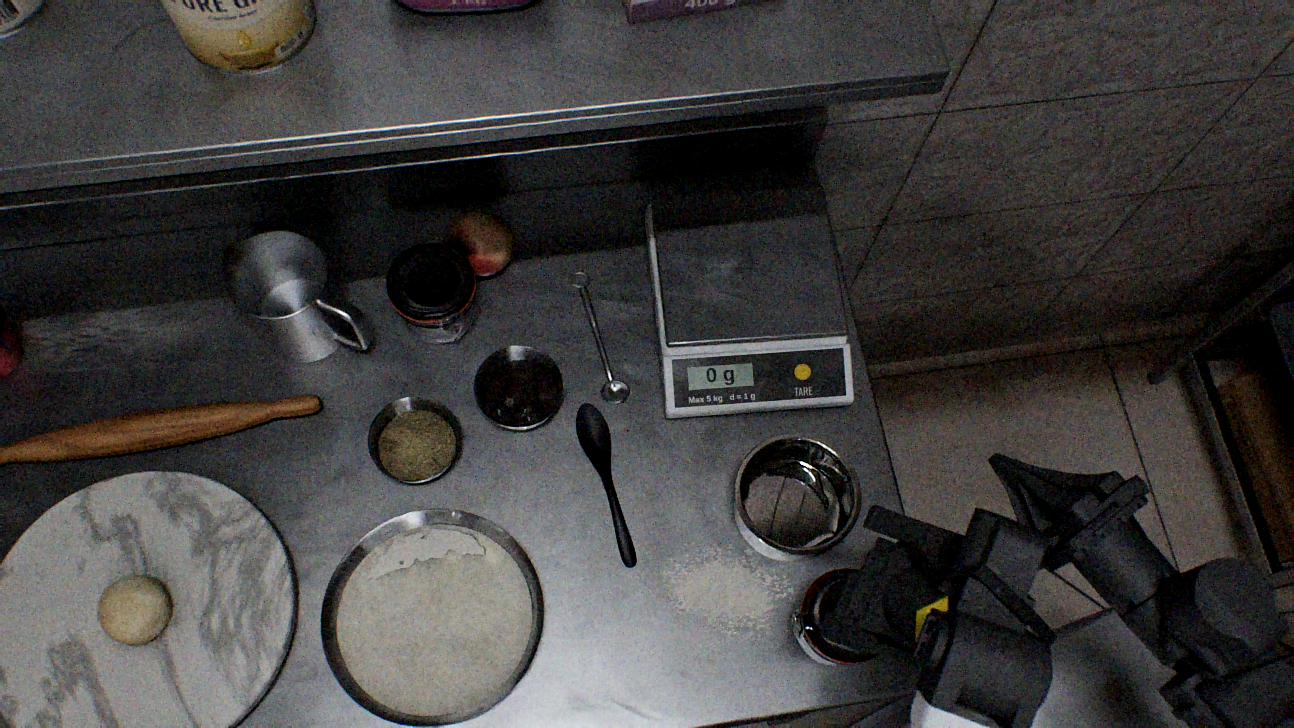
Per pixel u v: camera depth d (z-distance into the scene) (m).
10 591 1.156
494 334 1.332
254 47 0.805
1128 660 1.264
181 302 1.320
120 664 1.138
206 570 1.177
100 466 1.244
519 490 1.267
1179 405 2.331
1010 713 0.744
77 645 1.141
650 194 1.414
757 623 1.232
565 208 1.399
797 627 1.166
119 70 0.824
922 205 1.702
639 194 1.413
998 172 1.644
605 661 1.207
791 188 1.353
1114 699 1.248
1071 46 1.371
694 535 1.262
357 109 0.826
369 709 1.139
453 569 1.220
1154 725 1.241
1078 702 1.244
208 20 0.773
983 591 0.795
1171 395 2.338
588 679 1.199
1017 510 0.943
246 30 0.787
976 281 2.019
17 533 1.212
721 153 1.397
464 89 0.838
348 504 1.248
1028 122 1.524
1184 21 1.362
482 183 1.368
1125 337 2.379
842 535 1.199
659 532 1.261
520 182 1.380
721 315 1.286
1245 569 0.793
